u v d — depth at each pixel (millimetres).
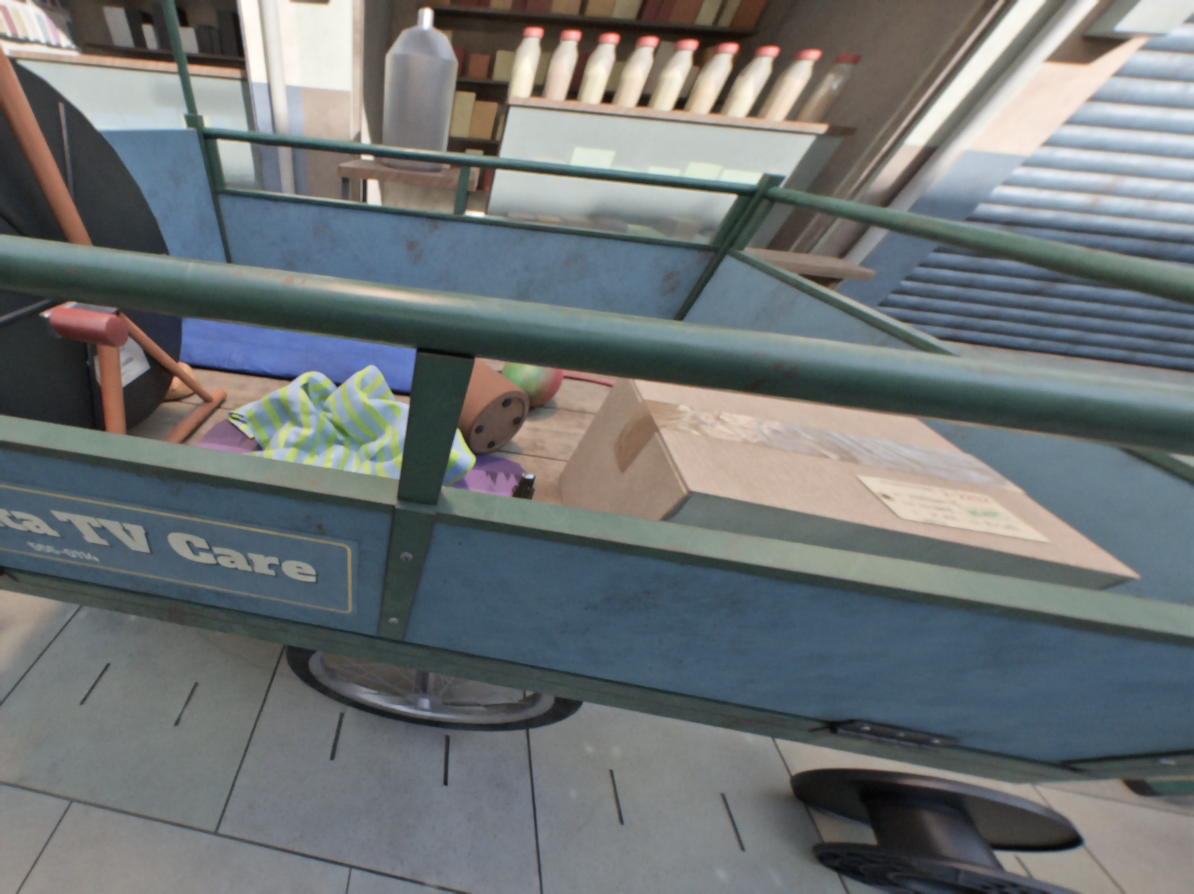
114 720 774
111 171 345
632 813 726
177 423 510
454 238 810
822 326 535
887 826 619
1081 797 799
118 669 843
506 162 707
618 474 331
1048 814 519
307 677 661
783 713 301
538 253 806
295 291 118
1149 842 752
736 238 728
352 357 619
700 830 716
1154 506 276
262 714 800
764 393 117
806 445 283
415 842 675
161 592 321
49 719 767
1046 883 473
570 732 818
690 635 230
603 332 112
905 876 622
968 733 269
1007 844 611
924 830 587
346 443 483
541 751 789
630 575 195
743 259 696
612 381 691
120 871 625
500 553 199
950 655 201
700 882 665
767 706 291
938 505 242
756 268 666
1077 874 709
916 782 572
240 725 783
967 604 169
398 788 728
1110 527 292
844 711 275
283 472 193
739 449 274
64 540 274
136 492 213
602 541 177
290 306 120
